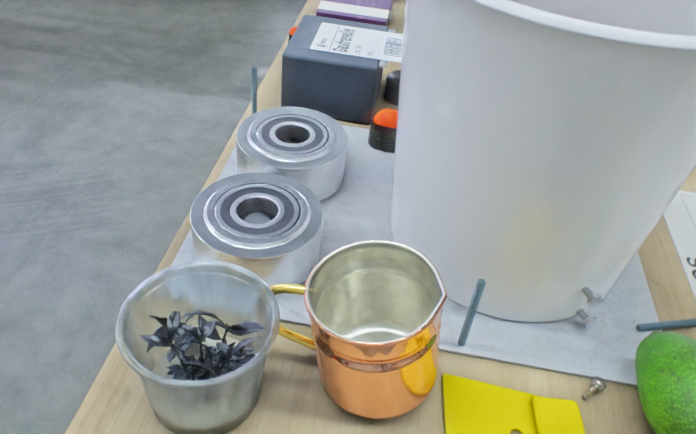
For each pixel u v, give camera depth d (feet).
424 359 1.295
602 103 1.168
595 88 1.150
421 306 1.472
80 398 4.430
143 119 7.279
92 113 7.285
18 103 7.316
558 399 1.463
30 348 4.717
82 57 8.313
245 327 1.380
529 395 1.484
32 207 5.940
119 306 5.102
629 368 1.571
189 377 1.346
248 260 1.550
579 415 1.434
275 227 1.632
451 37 1.263
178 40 8.947
